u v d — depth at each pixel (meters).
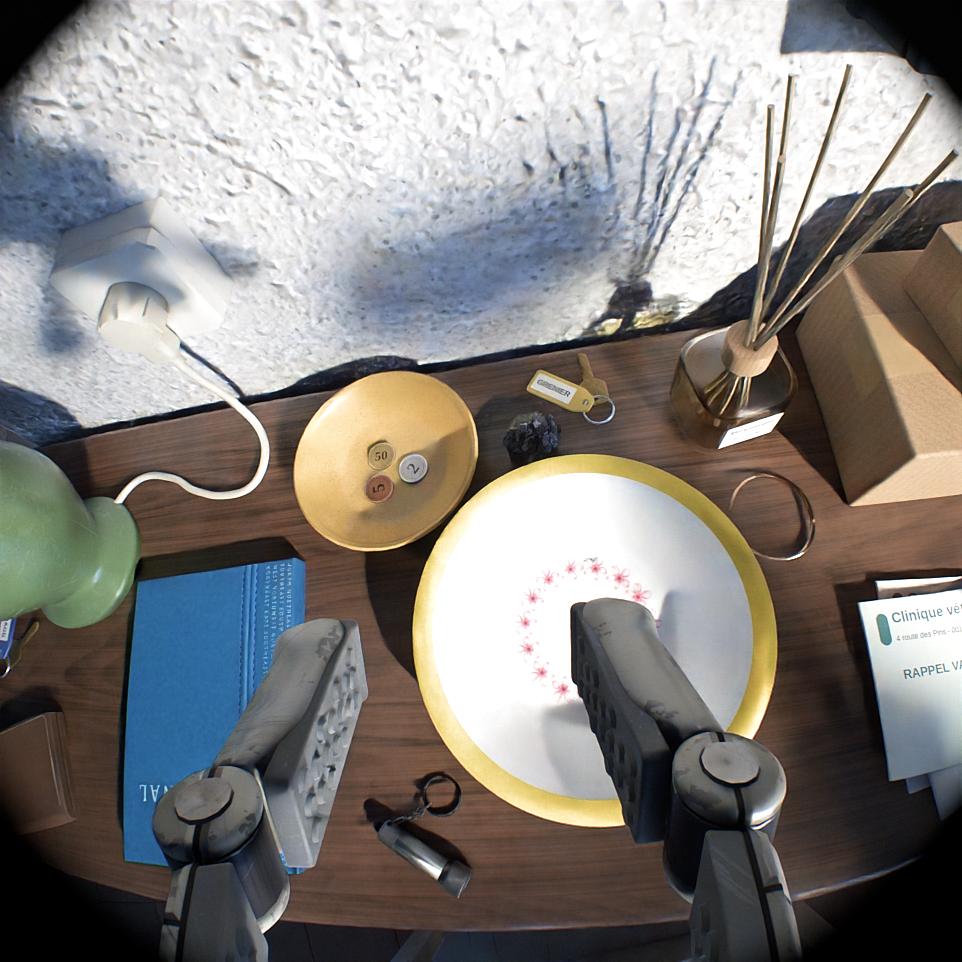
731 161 0.300
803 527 0.348
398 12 0.217
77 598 0.404
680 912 0.273
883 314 0.302
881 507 0.341
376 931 0.945
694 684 0.306
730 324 0.422
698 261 0.380
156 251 0.282
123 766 0.368
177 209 0.303
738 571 0.303
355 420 0.436
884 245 0.366
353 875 0.313
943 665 0.284
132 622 0.416
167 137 0.259
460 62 0.241
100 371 0.444
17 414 0.493
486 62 0.242
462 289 0.392
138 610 0.399
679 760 0.053
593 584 0.355
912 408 0.276
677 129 0.280
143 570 0.434
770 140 0.192
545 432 0.396
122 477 0.479
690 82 0.254
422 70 0.244
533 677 0.339
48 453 0.514
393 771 0.336
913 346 0.290
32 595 0.338
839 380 0.342
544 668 0.340
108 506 0.445
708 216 0.340
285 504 0.433
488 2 0.216
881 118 0.268
